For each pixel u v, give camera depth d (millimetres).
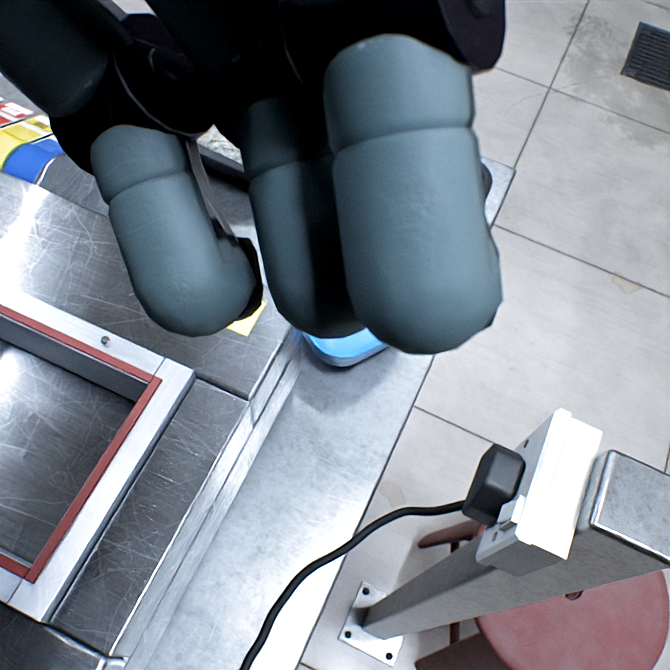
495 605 596
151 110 68
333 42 51
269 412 512
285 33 53
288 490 543
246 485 542
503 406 1549
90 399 478
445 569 693
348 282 55
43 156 598
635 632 917
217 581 506
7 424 465
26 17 63
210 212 73
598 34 2199
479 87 2040
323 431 568
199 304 71
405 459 1472
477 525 1062
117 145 70
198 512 416
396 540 1389
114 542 383
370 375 596
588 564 395
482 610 639
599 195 1872
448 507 490
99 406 476
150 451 411
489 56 52
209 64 64
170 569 408
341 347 601
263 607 500
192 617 493
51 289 457
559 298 1701
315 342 556
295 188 64
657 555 342
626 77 2111
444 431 1510
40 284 458
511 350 1620
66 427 467
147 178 70
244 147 67
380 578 1352
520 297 1694
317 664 1271
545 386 1581
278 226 65
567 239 1791
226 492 479
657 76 2134
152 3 62
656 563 346
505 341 1631
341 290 65
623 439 1533
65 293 457
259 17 60
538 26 2195
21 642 356
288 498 540
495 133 1955
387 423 576
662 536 346
